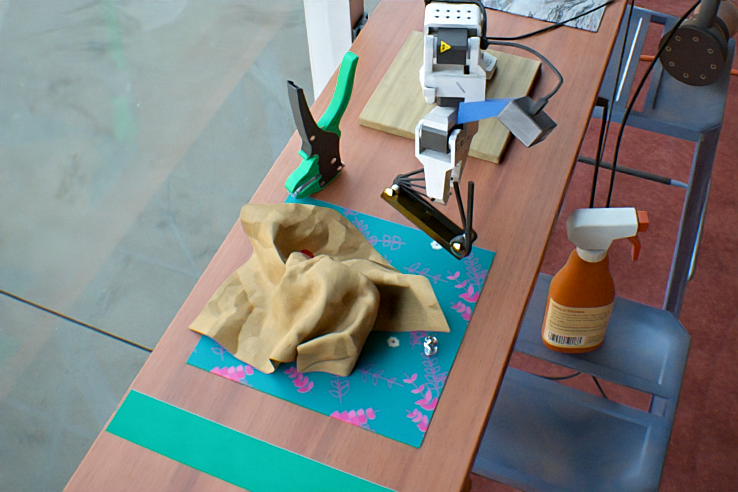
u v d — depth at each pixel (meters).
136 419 0.838
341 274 0.856
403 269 0.960
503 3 1.292
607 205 1.695
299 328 0.841
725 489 1.817
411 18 1.274
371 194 1.039
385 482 0.791
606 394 1.988
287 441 0.821
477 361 0.879
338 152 1.028
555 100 1.147
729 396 1.973
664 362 1.213
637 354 1.225
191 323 0.914
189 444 0.819
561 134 1.103
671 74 1.624
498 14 1.278
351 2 1.281
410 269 0.960
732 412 1.944
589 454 1.122
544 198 1.030
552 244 2.297
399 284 0.876
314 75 1.405
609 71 1.651
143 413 0.842
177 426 0.832
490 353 0.885
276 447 0.817
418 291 0.870
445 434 0.824
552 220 1.006
